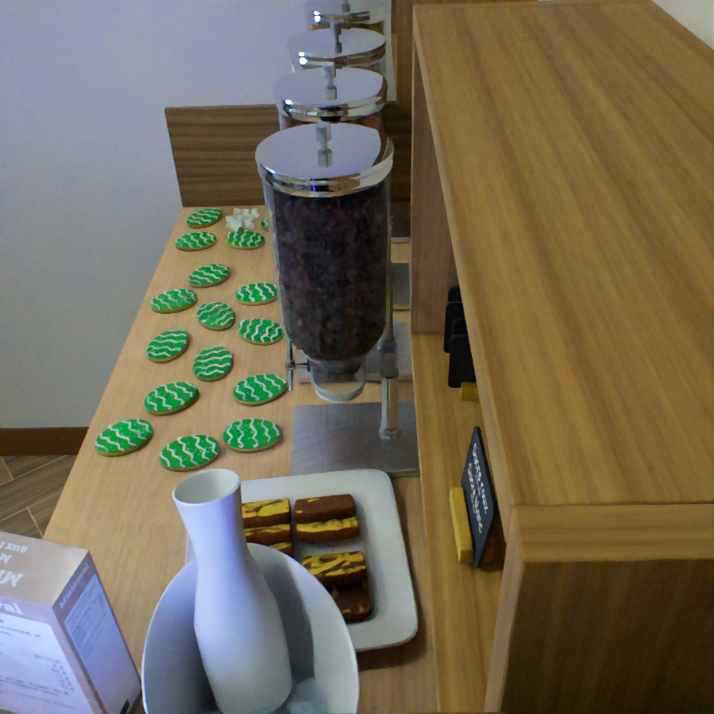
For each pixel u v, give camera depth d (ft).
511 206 1.119
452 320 2.472
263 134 6.122
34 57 5.819
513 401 0.776
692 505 0.661
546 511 0.660
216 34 5.710
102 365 7.693
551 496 0.674
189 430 4.298
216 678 2.588
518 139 1.318
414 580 3.459
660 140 1.297
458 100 1.482
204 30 5.692
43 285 7.102
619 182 1.172
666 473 0.691
